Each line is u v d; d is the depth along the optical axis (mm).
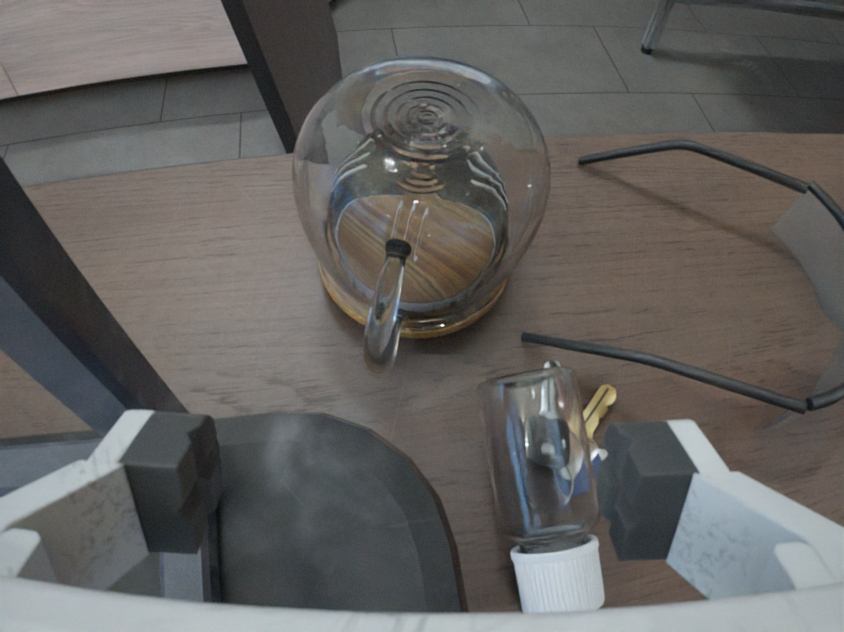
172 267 293
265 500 213
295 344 278
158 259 295
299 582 199
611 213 331
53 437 218
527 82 1525
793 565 63
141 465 82
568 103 1497
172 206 312
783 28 1824
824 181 363
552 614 51
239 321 281
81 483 76
